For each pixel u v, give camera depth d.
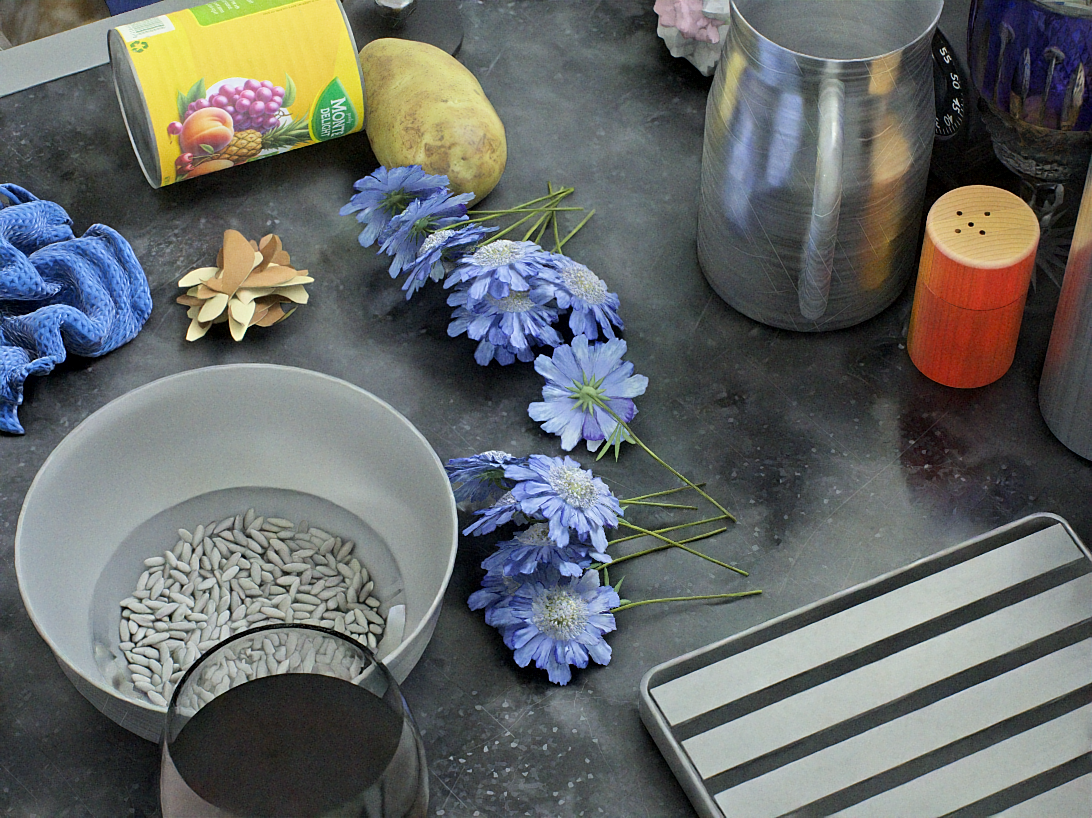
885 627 1.123
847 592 1.134
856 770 1.080
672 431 1.215
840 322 1.245
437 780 1.102
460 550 1.173
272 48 1.263
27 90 1.345
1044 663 1.113
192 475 1.164
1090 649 1.117
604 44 1.368
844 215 1.189
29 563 1.090
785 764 1.103
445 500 1.103
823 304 1.166
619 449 1.208
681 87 1.350
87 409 1.220
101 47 1.362
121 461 1.145
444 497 1.104
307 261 1.276
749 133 1.175
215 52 1.257
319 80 1.269
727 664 1.111
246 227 1.289
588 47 1.367
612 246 1.284
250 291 1.239
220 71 1.256
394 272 1.258
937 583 1.137
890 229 1.210
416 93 1.282
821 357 1.242
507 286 1.211
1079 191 1.308
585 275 1.233
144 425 1.142
